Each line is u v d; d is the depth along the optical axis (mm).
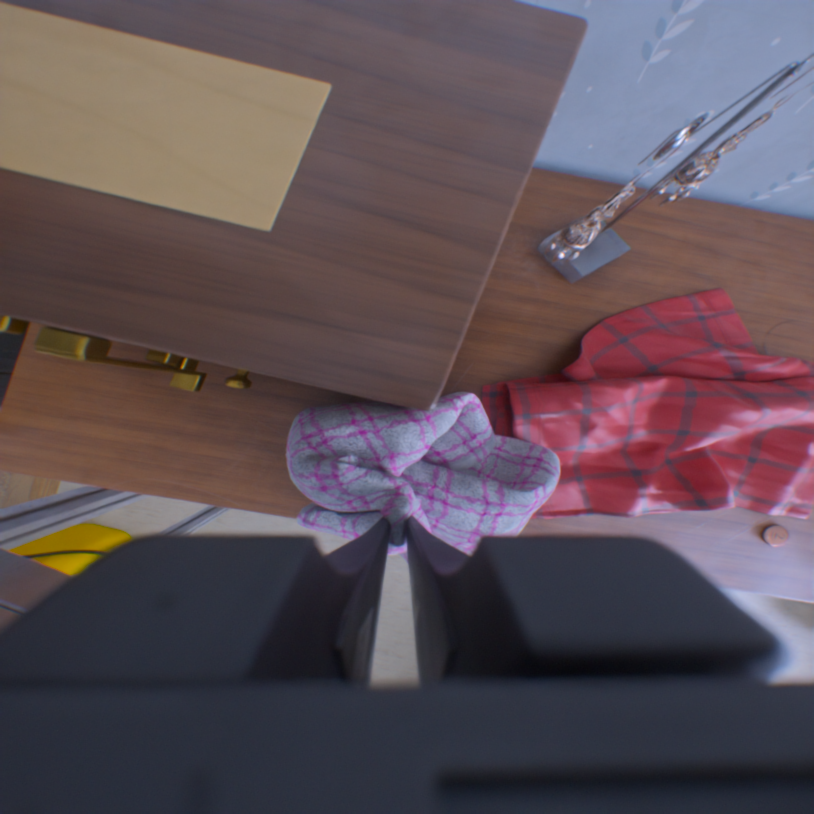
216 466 201
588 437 187
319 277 71
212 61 71
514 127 73
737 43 137
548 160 214
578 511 203
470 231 72
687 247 211
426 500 131
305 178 71
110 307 70
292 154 71
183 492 200
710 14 129
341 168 72
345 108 72
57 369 199
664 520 207
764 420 181
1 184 70
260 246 71
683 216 212
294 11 72
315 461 110
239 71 71
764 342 211
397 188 72
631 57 149
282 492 201
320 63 72
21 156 69
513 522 132
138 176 70
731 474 204
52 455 198
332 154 72
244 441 201
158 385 201
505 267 208
